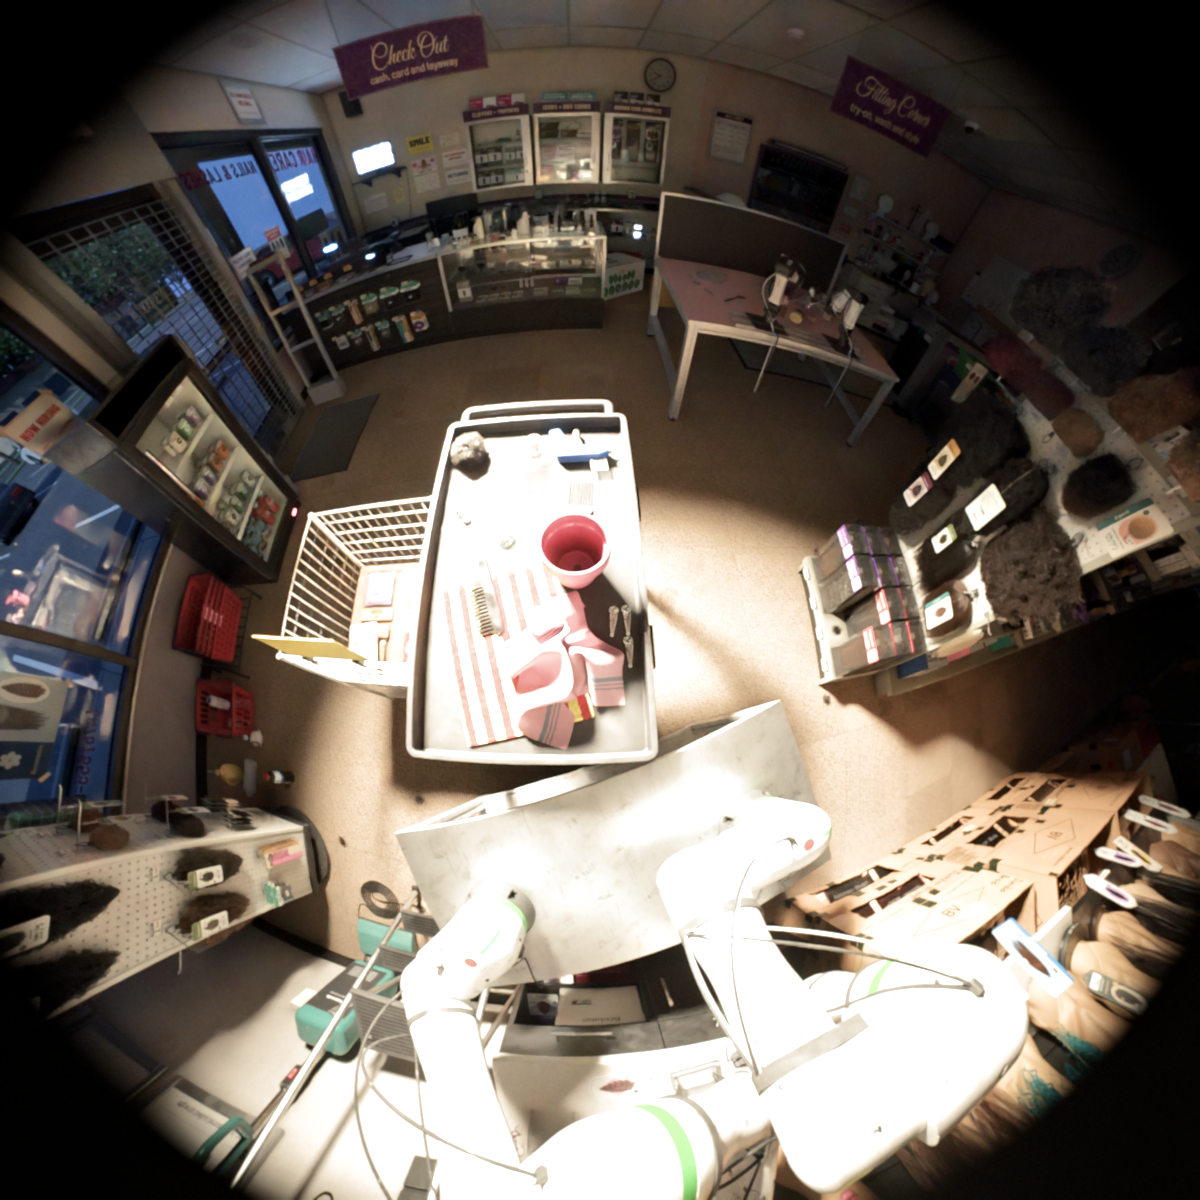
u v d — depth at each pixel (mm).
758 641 1678
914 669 1324
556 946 561
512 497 948
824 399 2414
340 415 2279
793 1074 101
